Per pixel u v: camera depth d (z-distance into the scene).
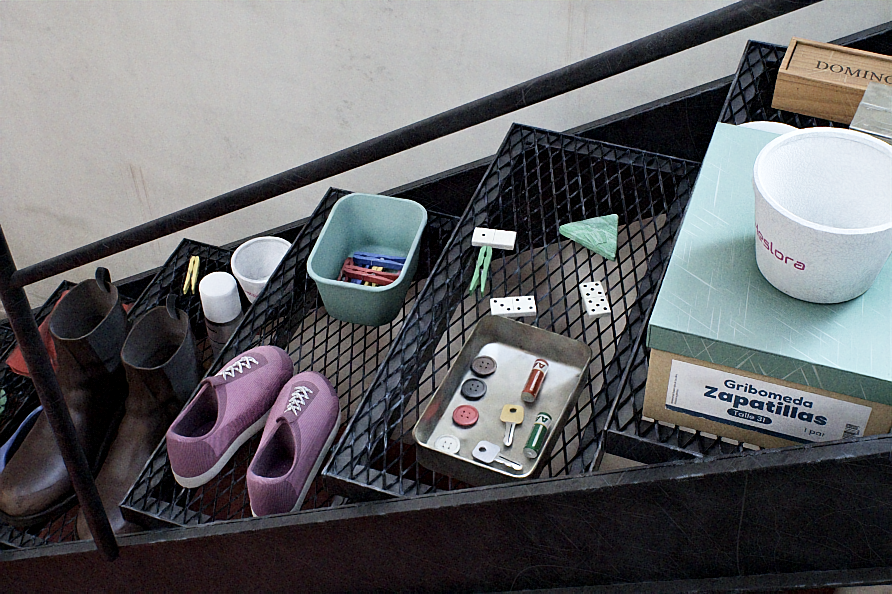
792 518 1.031
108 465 1.646
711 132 1.527
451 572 1.281
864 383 0.940
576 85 0.774
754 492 1.026
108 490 1.628
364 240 1.729
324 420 1.470
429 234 1.755
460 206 1.763
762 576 1.094
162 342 1.705
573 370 1.334
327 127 1.823
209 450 1.447
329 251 1.656
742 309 0.981
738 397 1.001
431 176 1.766
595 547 1.160
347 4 1.658
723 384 0.996
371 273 1.673
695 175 1.553
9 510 1.631
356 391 2.238
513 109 0.805
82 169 2.088
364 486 1.241
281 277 1.710
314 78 1.767
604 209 1.672
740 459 0.999
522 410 1.292
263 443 1.426
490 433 1.279
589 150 1.585
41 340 1.220
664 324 0.972
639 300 1.406
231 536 1.397
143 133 1.974
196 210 0.987
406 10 1.630
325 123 1.819
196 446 1.426
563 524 1.153
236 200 0.960
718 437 1.042
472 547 1.235
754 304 0.985
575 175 1.650
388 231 1.712
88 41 1.878
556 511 1.143
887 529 0.999
